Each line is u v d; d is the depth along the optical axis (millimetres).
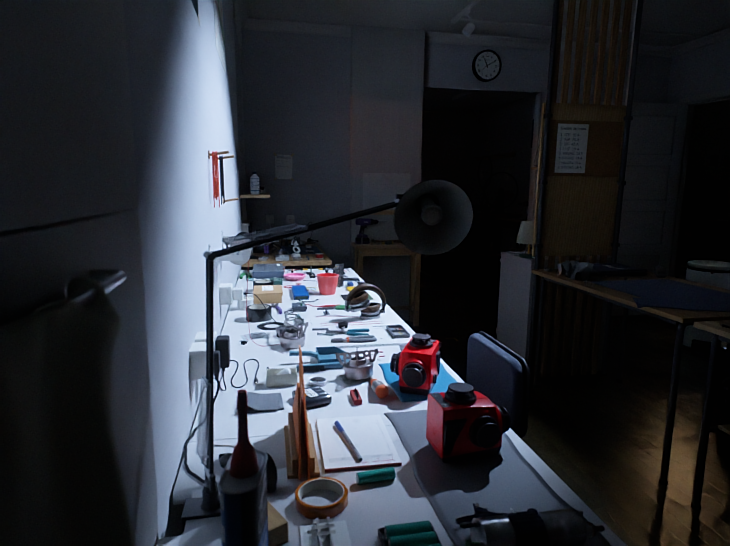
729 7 3897
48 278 370
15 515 225
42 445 285
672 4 3825
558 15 3059
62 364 306
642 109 4796
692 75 4818
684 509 2078
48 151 376
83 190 444
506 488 915
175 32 1068
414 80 4503
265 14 4105
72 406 315
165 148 924
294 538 783
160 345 842
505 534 720
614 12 3125
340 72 4464
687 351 4071
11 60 326
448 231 931
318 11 4014
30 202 345
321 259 3525
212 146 1741
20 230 348
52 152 382
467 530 803
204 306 1422
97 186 480
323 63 4424
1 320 305
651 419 2869
